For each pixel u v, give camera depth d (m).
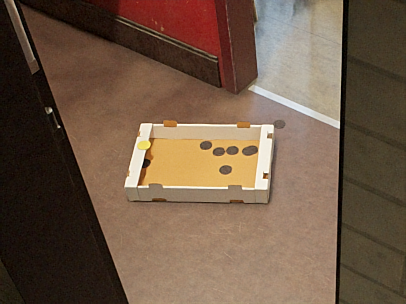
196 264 2.828
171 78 3.516
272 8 3.865
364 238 0.836
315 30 3.744
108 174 3.126
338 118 3.333
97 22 3.653
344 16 0.626
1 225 1.668
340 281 0.930
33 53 1.627
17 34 1.529
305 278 2.784
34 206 1.731
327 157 3.180
